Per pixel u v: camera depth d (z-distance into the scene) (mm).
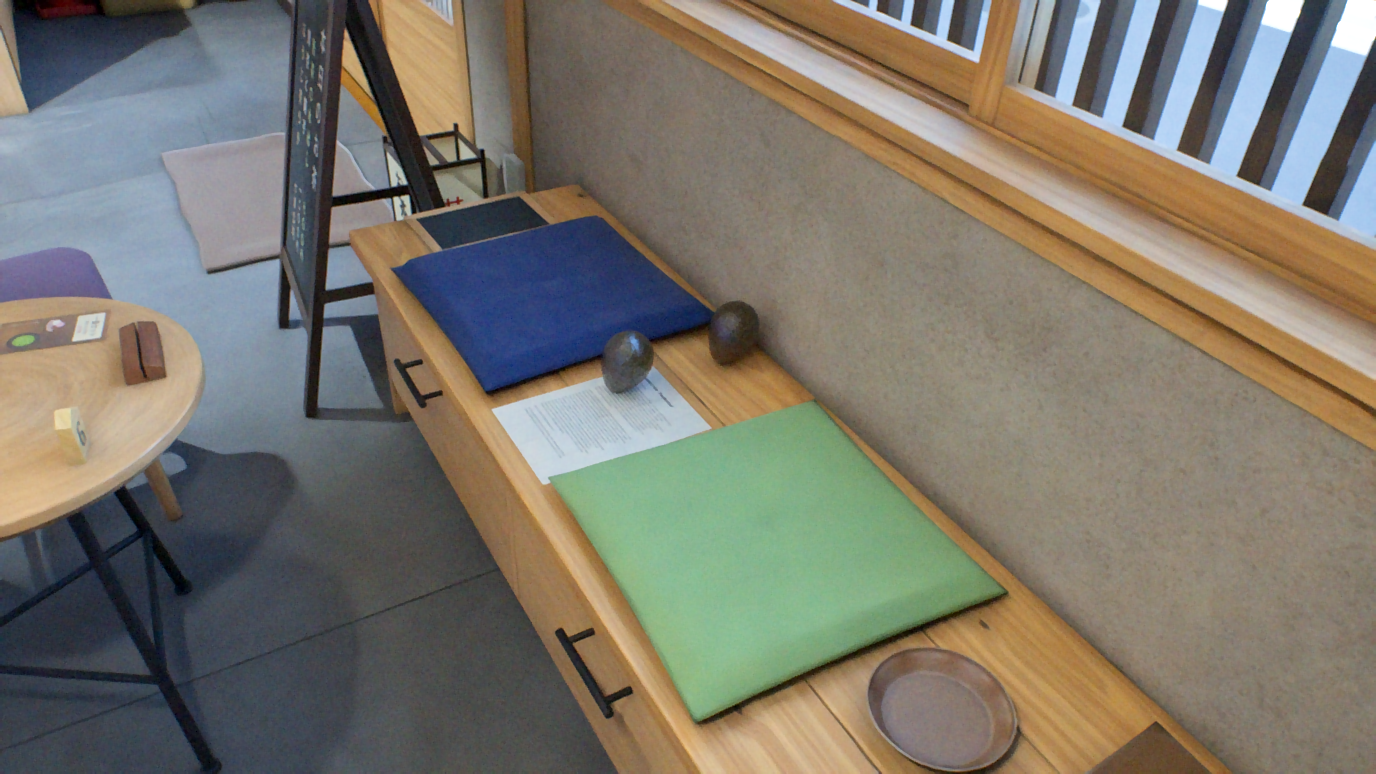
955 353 1170
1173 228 920
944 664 1056
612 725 1289
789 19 1403
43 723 1451
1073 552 1090
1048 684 1056
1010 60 1054
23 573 1681
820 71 1239
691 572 1100
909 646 1090
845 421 1408
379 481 1899
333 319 2347
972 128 1103
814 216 1340
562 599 1334
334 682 1528
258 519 1805
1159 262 866
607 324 1505
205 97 3453
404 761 1424
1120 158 966
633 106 1711
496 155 2400
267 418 2040
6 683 1504
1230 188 877
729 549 1130
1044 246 1001
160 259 2545
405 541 1774
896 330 1254
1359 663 834
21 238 2609
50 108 3329
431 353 1510
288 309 2288
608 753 1343
